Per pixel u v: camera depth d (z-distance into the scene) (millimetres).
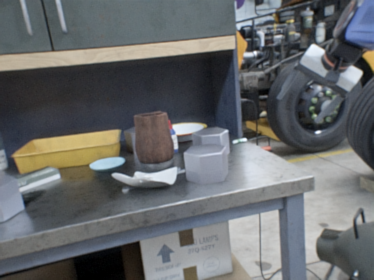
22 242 752
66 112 1438
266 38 4213
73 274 1381
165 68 1499
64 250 811
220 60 1417
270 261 1962
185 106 1561
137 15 1139
